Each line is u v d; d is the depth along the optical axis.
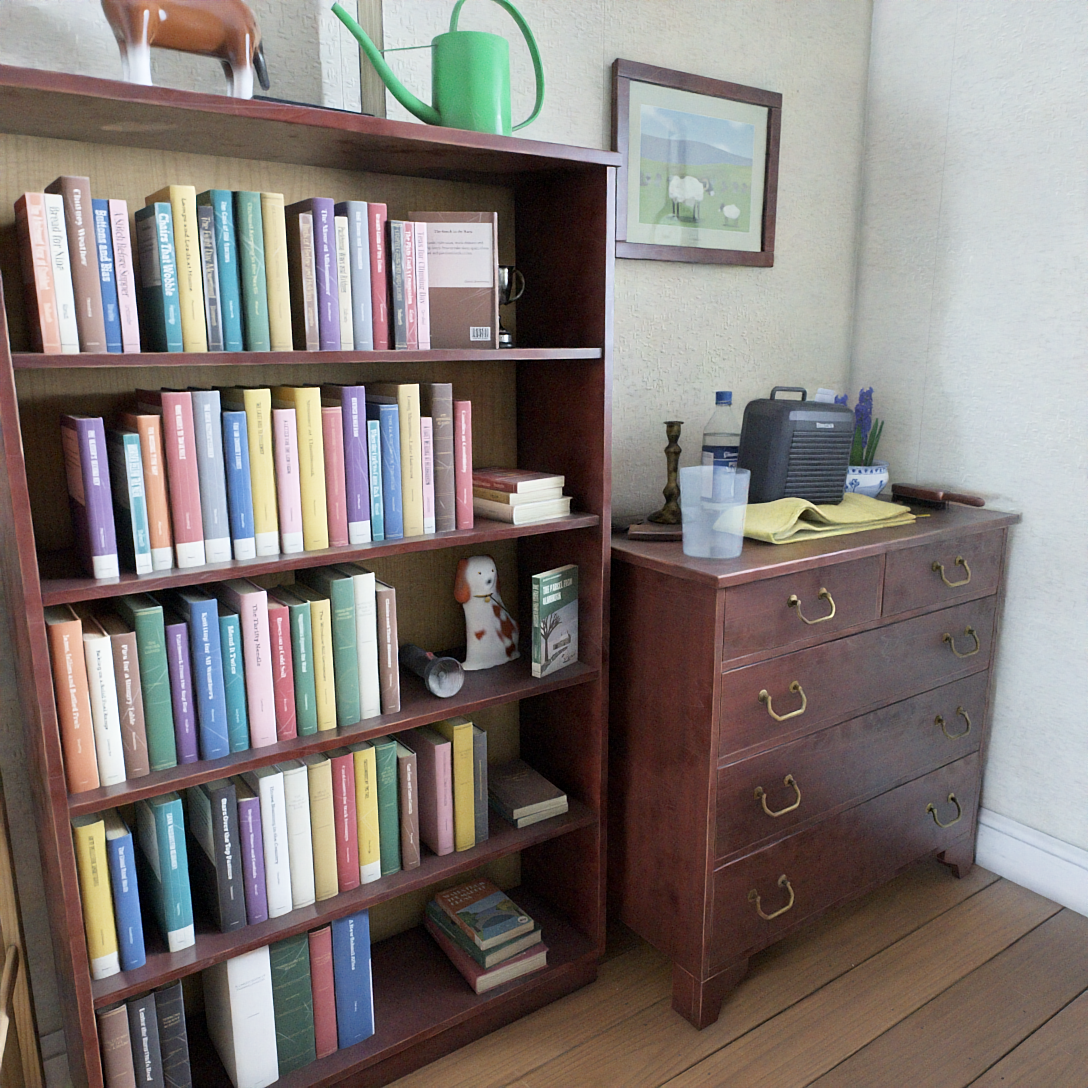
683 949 1.683
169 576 1.190
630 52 1.788
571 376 1.601
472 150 1.333
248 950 1.349
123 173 1.303
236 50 1.216
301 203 1.276
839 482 1.872
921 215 2.124
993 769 2.157
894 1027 1.685
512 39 1.640
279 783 1.370
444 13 1.559
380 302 1.330
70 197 1.080
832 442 1.833
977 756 2.086
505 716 1.869
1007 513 1.984
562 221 1.565
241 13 1.214
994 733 2.143
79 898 1.190
